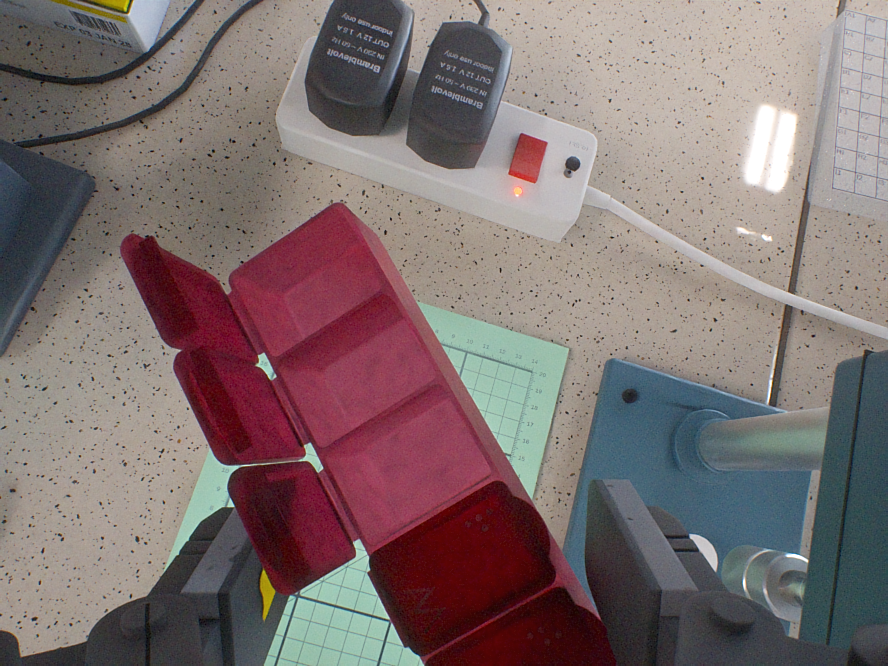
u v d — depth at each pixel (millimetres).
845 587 201
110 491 337
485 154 370
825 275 418
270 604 107
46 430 339
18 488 331
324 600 337
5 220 329
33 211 344
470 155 348
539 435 369
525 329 384
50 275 354
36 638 319
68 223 349
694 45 440
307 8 407
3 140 352
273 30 401
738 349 399
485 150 371
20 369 343
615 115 421
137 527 335
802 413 276
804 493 369
